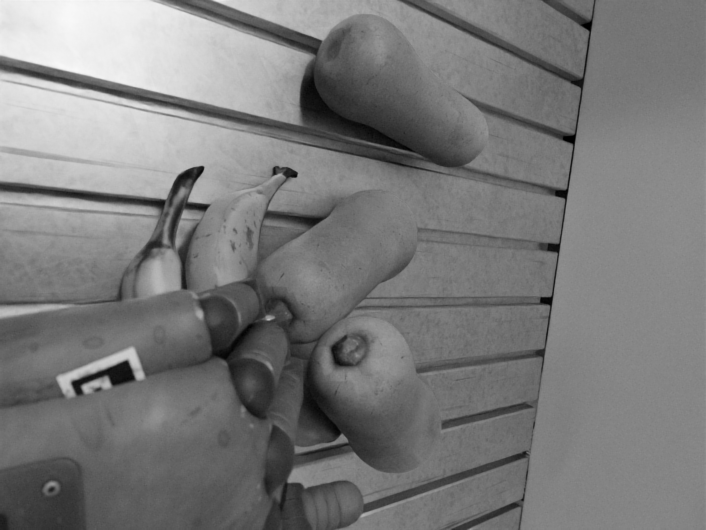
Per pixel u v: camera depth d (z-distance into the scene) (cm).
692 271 35.7
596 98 42.6
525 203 41.1
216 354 16.1
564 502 43.5
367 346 18.5
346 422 18.7
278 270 18.9
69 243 21.7
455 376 38.7
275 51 26.2
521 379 44.3
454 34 33.8
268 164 26.9
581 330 42.9
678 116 36.9
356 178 30.5
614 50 41.4
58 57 20.6
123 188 22.7
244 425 10.7
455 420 41.3
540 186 43.7
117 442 9.2
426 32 32.3
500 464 44.8
